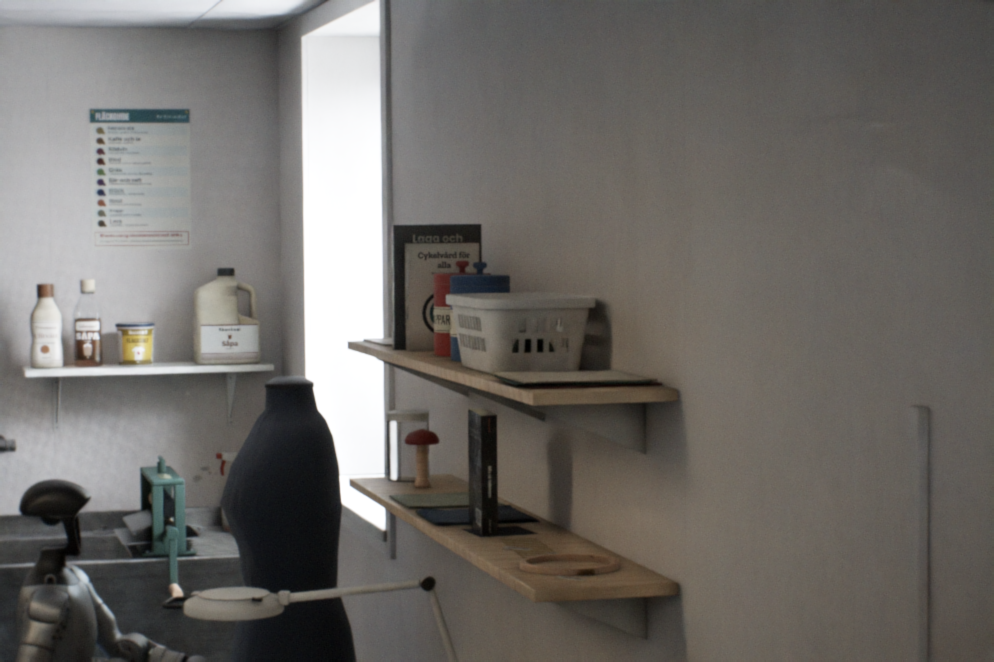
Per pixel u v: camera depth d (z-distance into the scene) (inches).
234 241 262.24
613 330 136.25
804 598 107.19
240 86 261.49
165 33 258.98
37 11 236.43
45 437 257.87
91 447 259.26
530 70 153.58
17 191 255.65
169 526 239.43
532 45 152.94
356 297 245.81
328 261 244.82
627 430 129.69
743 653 115.46
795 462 107.96
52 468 258.25
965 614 90.41
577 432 144.32
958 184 90.21
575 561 132.87
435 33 181.81
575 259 143.91
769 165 110.44
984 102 87.82
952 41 90.44
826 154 103.41
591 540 141.76
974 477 89.38
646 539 130.81
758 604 113.21
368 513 214.23
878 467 98.47
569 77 144.34
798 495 107.67
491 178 164.83
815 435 105.44
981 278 88.42
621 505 135.42
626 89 132.68
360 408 246.56
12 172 255.40
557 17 146.76
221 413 262.89
